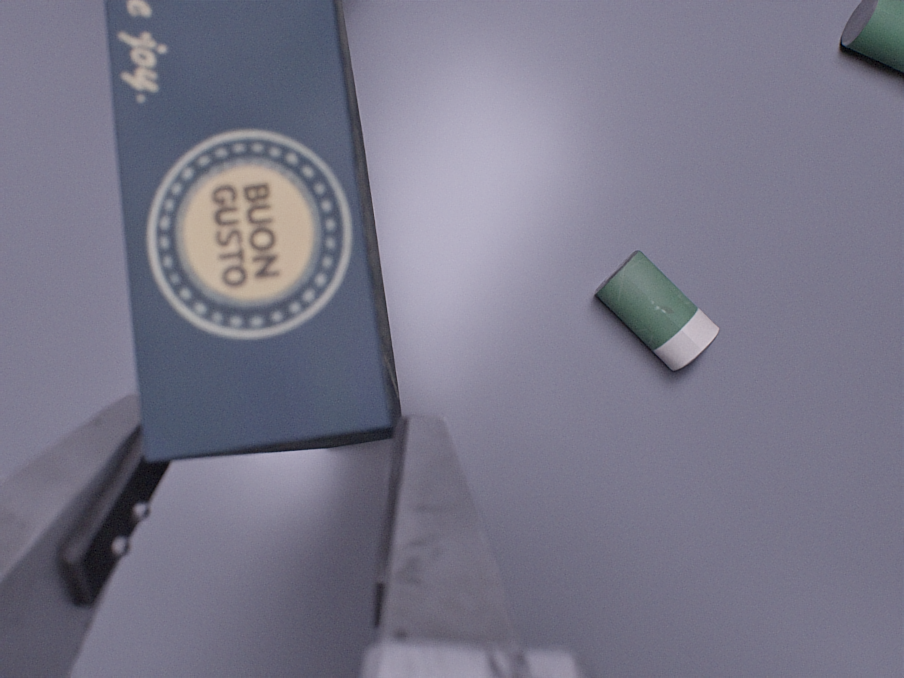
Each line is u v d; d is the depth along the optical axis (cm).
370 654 5.9
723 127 31.2
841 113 31.7
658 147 30.9
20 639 7.0
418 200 29.7
